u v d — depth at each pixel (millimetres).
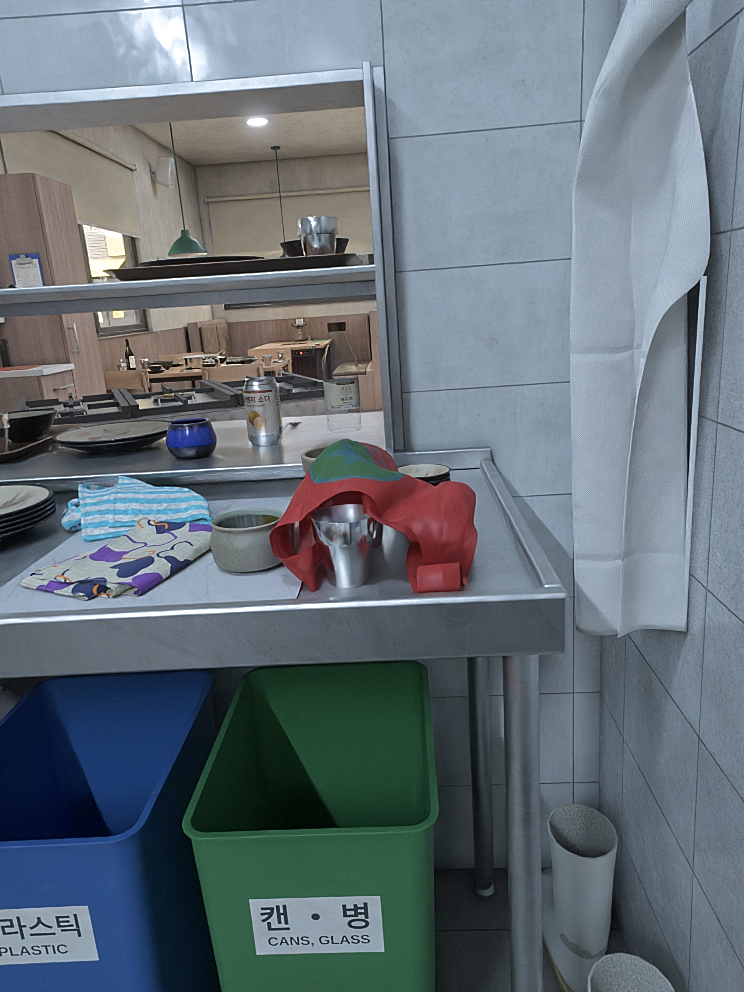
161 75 1154
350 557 773
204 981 1181
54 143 5059
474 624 710
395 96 1148
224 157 8224
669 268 783
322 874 884
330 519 823
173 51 1144
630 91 801
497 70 1133
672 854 1056
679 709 988
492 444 1290
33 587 835
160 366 5513
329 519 822
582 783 1468
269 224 8693
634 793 1223
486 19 1116
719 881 894
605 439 889
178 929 1051
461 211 1188
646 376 852
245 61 1143
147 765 1308
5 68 1161
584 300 843
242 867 885
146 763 1307
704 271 834
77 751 1307
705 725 902
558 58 1126
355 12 1120
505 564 826
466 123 1154
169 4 1128
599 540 922
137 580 802
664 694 1043
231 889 896
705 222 755
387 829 858
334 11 1121
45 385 3827
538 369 1251
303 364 9137
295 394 2098
